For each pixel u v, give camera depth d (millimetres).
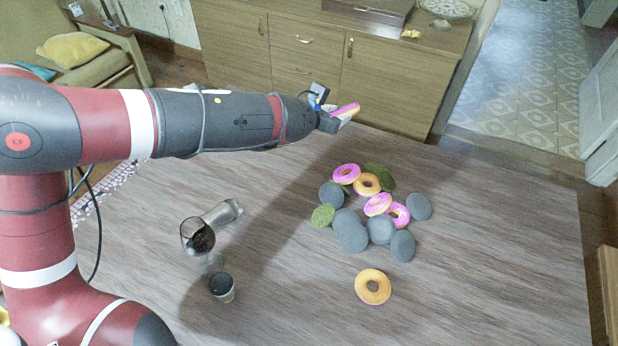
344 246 979
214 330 865
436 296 930
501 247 1033
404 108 1894
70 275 549
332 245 1034
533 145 2360
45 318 516
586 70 3039
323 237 1052
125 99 372
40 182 475
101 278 955
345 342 849
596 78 2544
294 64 2042
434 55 1601
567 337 858
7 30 2079
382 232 1003
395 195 1166
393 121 1995
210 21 2113
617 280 1079
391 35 1649
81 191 2048
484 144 2362
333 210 1066
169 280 954
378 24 1728
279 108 523
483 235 1061
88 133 341
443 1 1686
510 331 869
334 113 870
